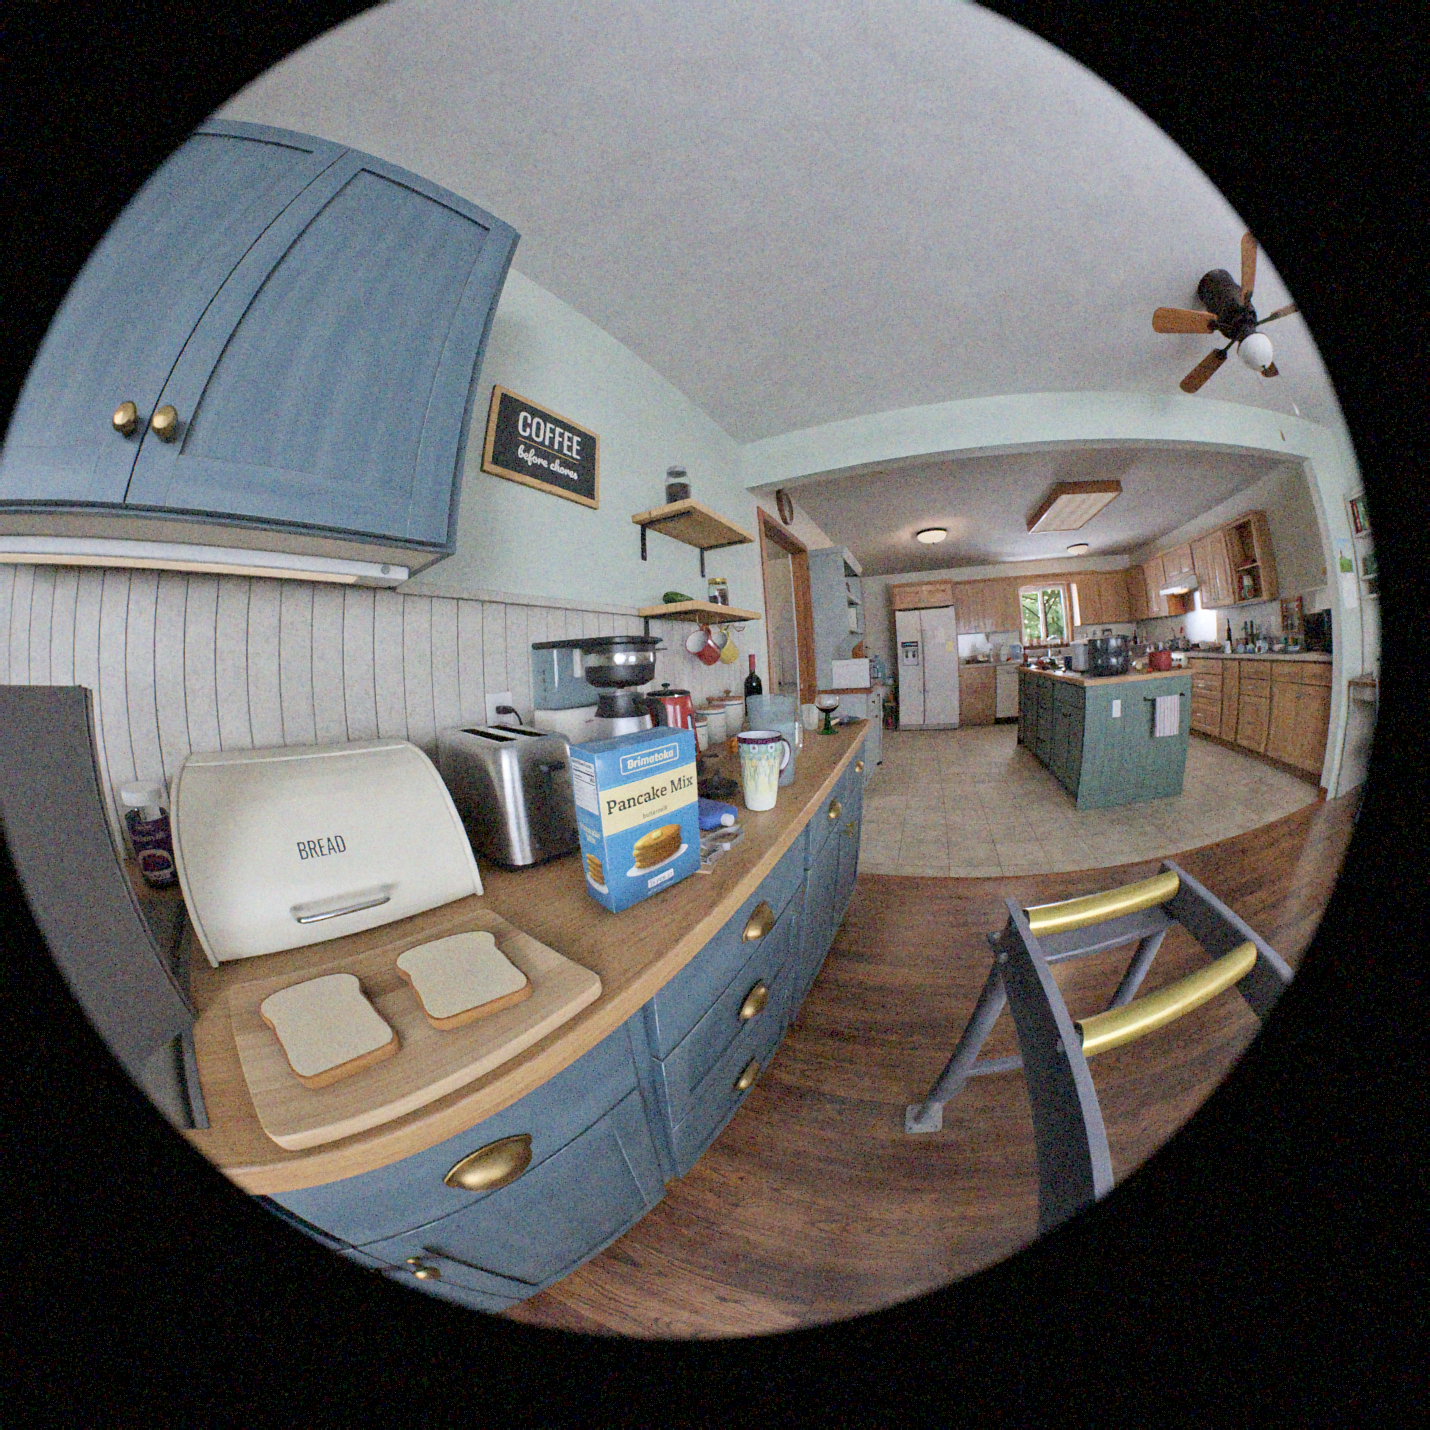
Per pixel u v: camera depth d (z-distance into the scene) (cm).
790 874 71.6
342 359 31.3
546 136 39.7
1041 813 187.1
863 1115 44.9
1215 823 66.1
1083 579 403.5
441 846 40.6
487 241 45.4
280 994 12.4
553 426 100.5
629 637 76.2
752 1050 58.3
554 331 101.6
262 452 25.2
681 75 25.0
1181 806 103.7
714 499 184.5
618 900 41.1
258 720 41.4
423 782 45.0
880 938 124.6
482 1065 15.3
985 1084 38.4
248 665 40.7
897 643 536.2
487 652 83.5
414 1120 8.7
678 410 162.9
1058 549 395.5
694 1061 39.8
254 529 27.2
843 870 124.4
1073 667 223.1
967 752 367.4
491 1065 15.9
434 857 39.2
